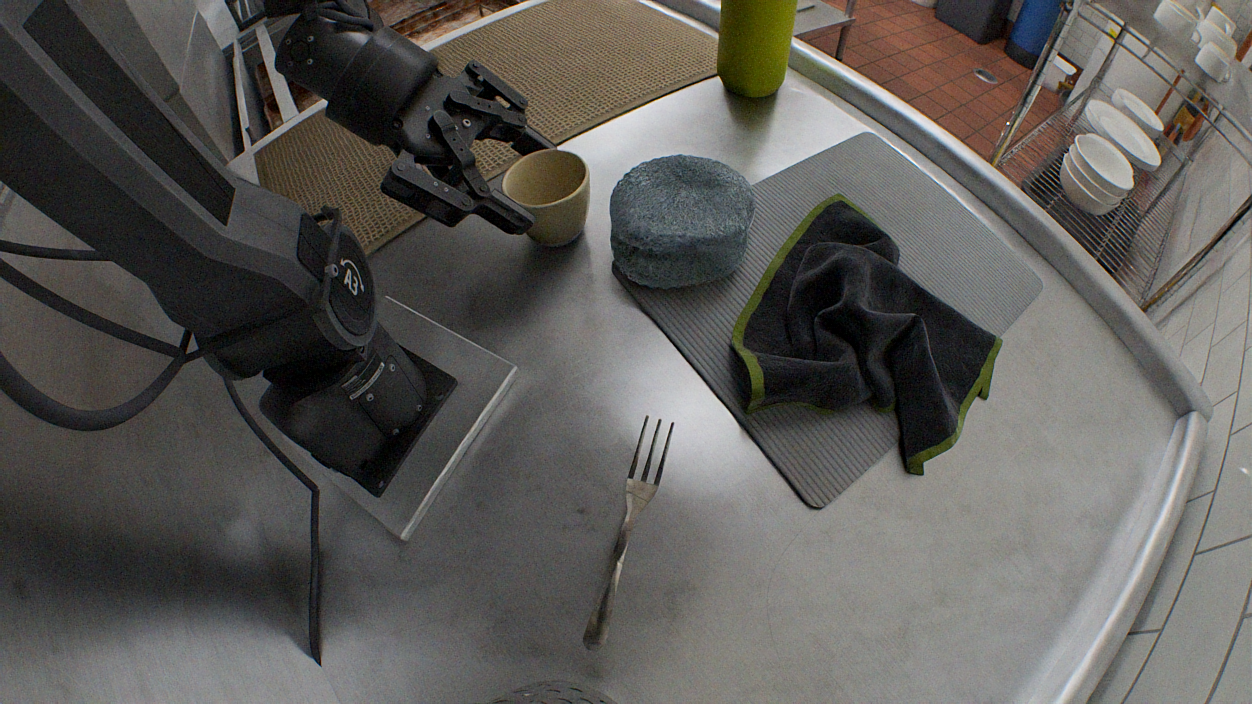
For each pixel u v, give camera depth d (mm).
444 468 308
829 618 268
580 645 270
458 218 311
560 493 309
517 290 376
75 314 115
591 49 525
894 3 2336
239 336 182
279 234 166
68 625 102
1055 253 360
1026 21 1852
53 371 152
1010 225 390
